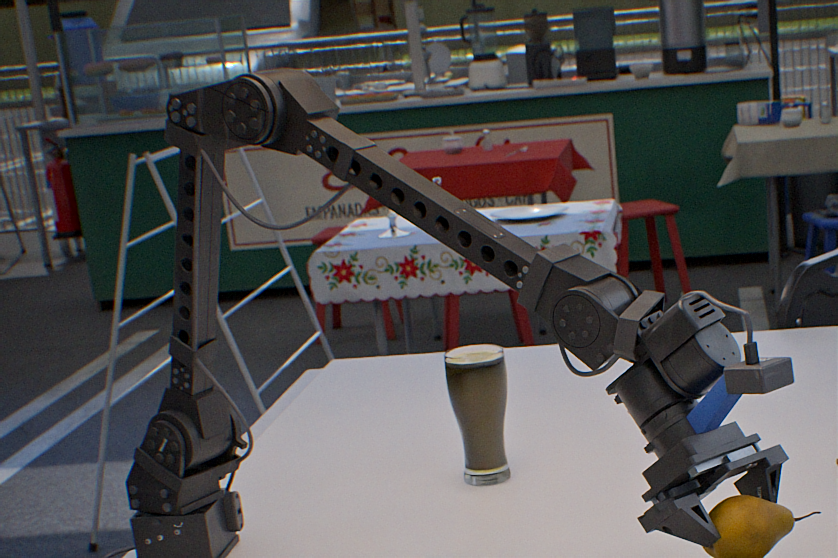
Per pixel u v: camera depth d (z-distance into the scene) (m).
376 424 2.278
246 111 1.492
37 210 9.412
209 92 1.508
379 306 4.251
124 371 6.464
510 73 9.147
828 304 2.777
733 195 7.409
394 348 6.425
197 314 1.644
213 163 1.585
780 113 6.577
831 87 9.341
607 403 2.277
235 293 8.005
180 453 1.685
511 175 6.152
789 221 8.649
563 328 1.396
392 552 1.750
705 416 1.357
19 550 4.363
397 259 4.127
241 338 6.897
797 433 2.051
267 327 7.081
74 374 6.491
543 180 6.145
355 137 1.497
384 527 1.834
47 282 8.906
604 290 1.391
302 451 2.176
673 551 1.676
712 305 1.369
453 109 7.379
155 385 6.167
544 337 6.374
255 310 7.506
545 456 2.051
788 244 7.955
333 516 1.890
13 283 8.985
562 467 1.998
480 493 1.925
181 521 1.730
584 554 1.690
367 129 7.438
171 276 7.738
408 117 7.406
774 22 7.376
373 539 1.797
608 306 1.381
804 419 2.110
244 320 7.289
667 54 7.445
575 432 2.147
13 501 4.822
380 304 4.252
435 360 2.639
